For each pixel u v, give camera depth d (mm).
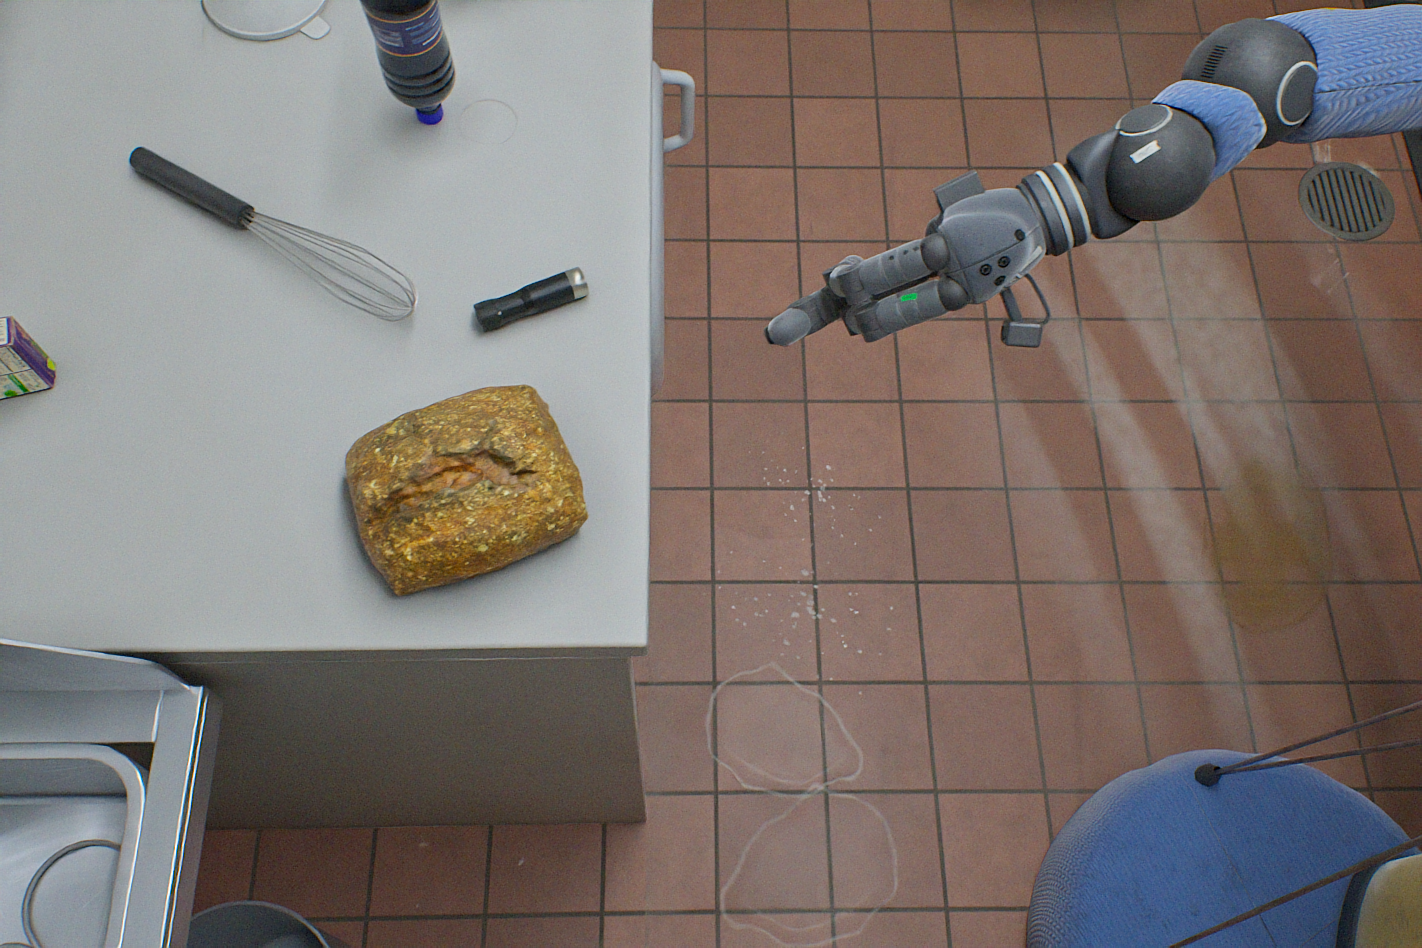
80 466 979
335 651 932
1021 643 1907
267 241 1048
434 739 1228
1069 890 1620
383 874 1733
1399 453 2068
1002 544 1973
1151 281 2188
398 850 1747
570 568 960
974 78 2361
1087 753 1842
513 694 1068
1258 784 1650
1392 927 1468
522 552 923
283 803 1554
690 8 2404
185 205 1082
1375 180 2294
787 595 1923
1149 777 1675
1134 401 2088
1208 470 2041
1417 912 1428
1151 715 1869
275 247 1053
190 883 948
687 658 1875
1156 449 2053
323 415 1006
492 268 1070
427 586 917
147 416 999
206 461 985
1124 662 1901
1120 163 835
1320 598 1957
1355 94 865
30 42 1148
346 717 1132
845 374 2089
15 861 1041
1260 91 836
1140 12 2444
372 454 923
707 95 2320
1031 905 1735
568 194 1104
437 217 1089
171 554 952
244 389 1012
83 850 1047
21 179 1087
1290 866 1608
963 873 1764
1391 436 2080
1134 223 875
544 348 1039
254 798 1516
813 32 2392
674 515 1970
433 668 983
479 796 1542
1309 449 2064
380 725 1165
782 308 2137
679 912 1728
